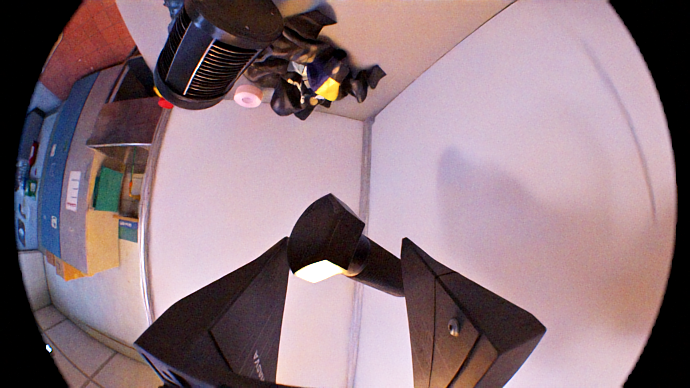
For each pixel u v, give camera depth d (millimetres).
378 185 479
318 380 444
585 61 55
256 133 453
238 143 436
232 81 217
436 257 277
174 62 136
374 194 495
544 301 113
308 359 444
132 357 781
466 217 233
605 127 58
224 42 131
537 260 132
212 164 411
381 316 395
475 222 218
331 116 524
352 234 78
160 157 358
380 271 98
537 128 136
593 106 65
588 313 61
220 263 400
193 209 387
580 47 52
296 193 477
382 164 469
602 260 63
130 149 973
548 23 76
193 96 195
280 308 84
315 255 72
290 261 82
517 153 164
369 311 449
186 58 136
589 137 78
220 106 421
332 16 214
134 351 818
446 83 268
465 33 202
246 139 443
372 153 526
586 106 74
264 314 67
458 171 251
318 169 501
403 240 101
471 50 207
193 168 392
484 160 209
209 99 216
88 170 574
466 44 213
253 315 58
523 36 119
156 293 325
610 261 54
